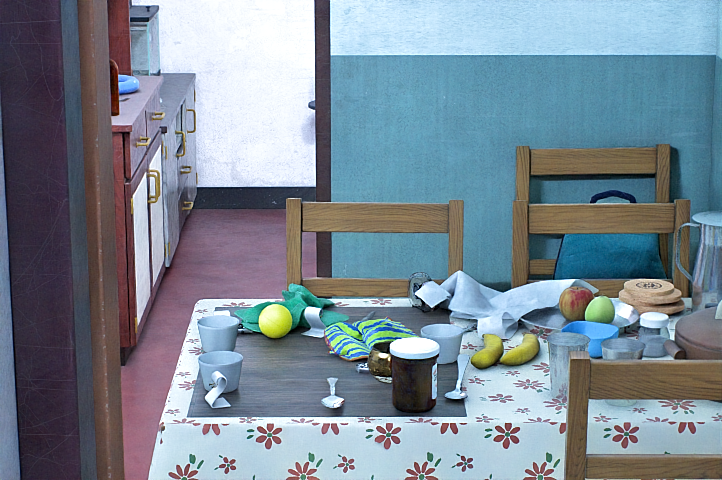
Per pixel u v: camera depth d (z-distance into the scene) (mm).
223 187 7760
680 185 4498
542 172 4427
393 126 4457
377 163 4480
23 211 1117
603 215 3848
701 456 2865
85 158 1210
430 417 3038
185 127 7271
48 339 1138
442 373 3261
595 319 3492
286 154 7736
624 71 4425
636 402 3103
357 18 4389
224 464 3016
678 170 4489
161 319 6198
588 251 4234
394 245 4534
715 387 2817
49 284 1129
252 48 7620
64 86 1100
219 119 7697
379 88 4433
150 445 5025
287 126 7706
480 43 4406
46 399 1148
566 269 4242
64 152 1108
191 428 3007
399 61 4416
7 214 1118
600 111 4450
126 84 5988
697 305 3600
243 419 3030
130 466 4872
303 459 3019
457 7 4383
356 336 3426
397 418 3033
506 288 4564
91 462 1208
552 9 4386
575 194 4503
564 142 4469
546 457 3016
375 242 4532
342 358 3343
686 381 2814
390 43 4405
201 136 7715
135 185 5660
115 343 1262
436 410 3070
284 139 7720
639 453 3019
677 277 3863
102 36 1205
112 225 1244
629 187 4499
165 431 3011
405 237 4529
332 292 3890
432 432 3011
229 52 7624
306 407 3086
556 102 4444
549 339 3139
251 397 3136
